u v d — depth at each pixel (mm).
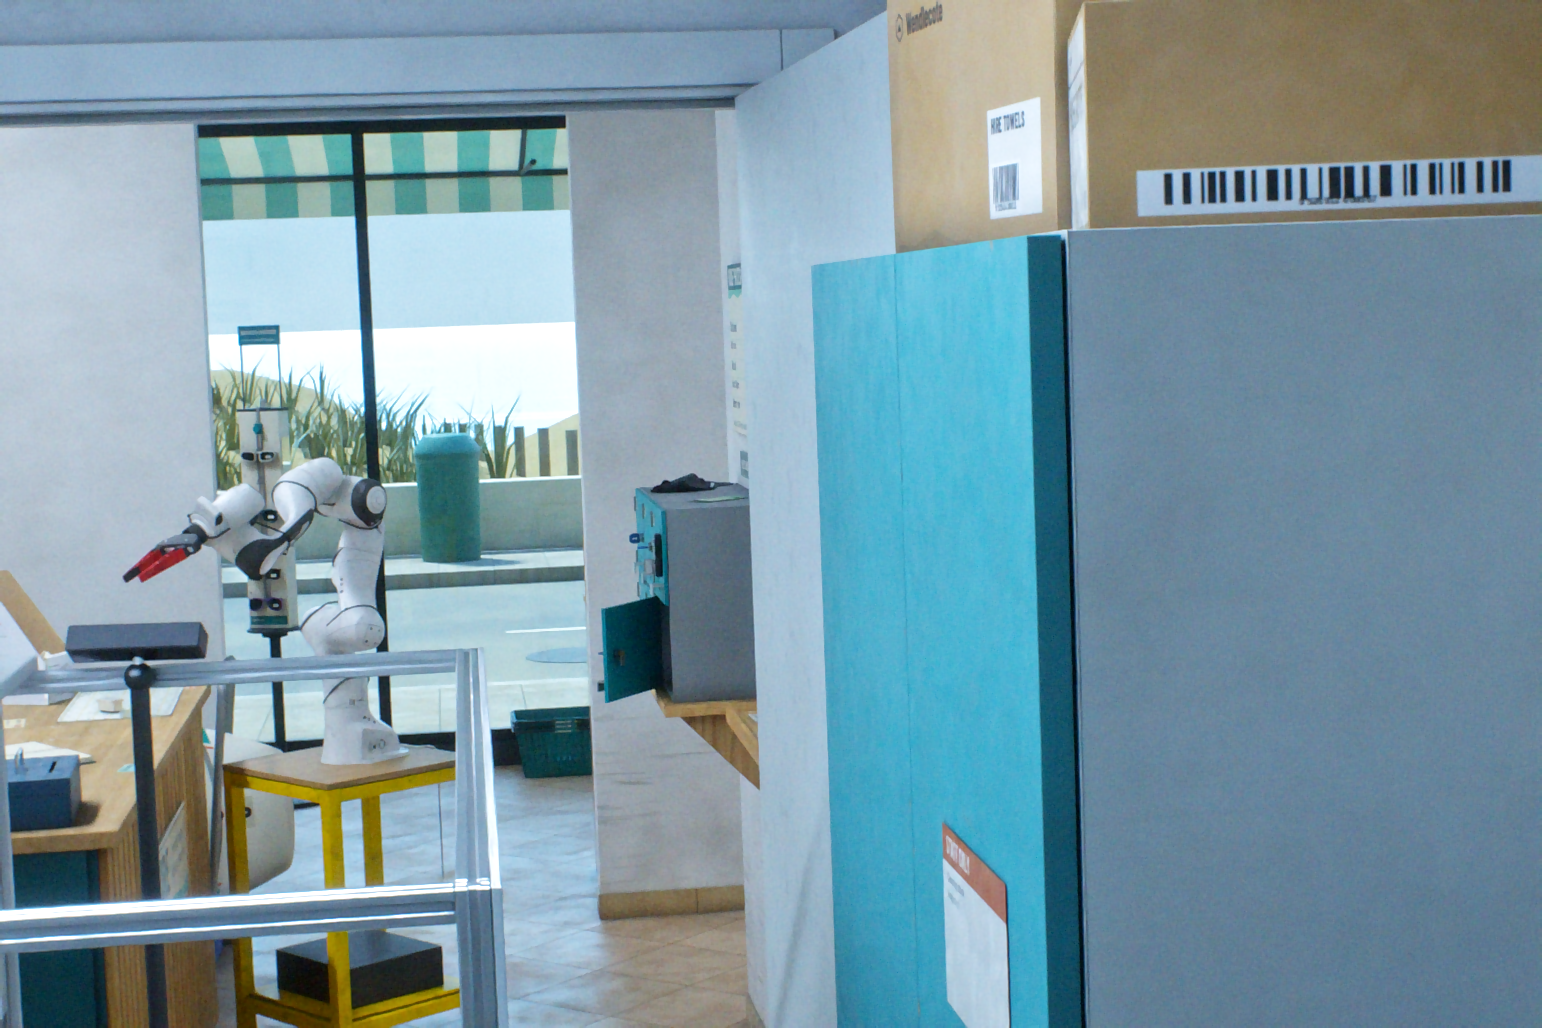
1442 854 1285
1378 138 1300
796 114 2611
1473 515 1273
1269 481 1257
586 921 7564
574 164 7397
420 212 11896
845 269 1777
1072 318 1237
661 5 2999
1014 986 1337
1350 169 1302
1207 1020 1275
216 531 5795
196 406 7305
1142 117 1308
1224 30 1301
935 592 1503
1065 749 1255
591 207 7414
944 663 1486
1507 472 1273
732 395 6049
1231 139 1306
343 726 6231
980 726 1393
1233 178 1307
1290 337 1252
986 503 1350
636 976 6918
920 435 1527
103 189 7221
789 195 2675
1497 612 1279
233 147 11286
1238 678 1263
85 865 4576
